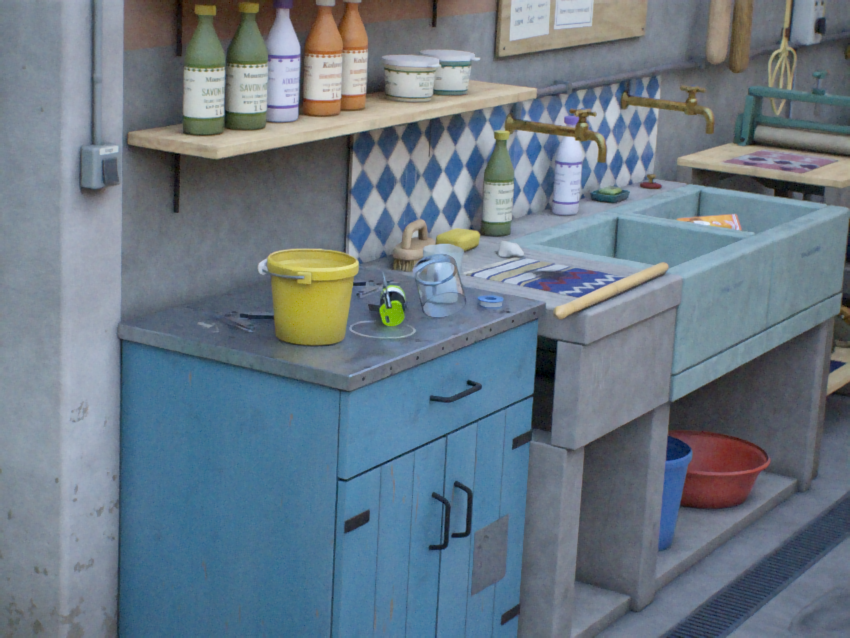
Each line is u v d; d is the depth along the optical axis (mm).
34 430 3546
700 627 4422
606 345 4026
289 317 3471
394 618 3610
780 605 4578
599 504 4488
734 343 4638
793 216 5243
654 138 5472
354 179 4162
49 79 3363
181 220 3688
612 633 4366
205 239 3765
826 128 5689
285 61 3666
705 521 5002
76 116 3380
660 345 4274
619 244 4948
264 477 3469
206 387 3502
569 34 4901
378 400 3420
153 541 3644
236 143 3445
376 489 3469
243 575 3540
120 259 3552
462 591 3829
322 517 3414
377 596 3540
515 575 4025
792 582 4725
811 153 5732
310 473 3410
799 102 6464
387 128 4241
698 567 4790
